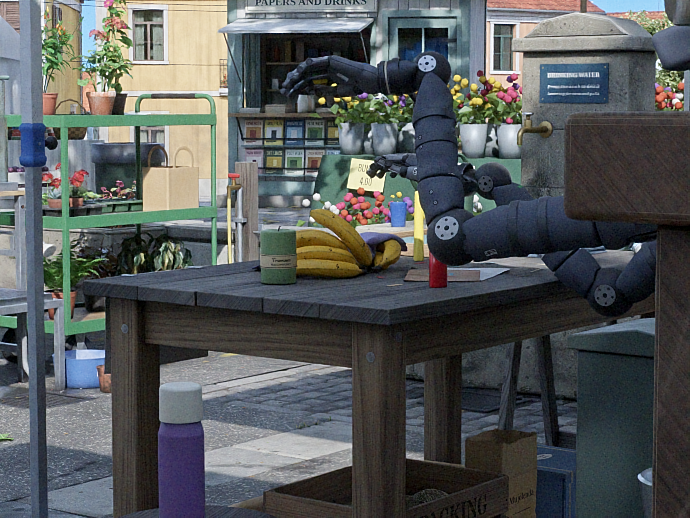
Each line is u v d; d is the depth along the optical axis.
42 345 3.395
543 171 6.945
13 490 4.894
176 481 2.549
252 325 3.001
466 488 3.328
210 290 3.015
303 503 3.080
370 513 2.840
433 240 2.706
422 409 6.187
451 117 2.800
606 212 0.391
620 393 1.409
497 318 3.125
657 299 0.396
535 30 6.916
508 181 3.173
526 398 6.401
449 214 2.707
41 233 3.375
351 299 2.875
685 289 0.391
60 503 4.745
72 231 8.442
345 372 7.030
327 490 3.287
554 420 4.445
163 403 2.550
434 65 2.820
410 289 3.026
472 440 3.401
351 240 3.233
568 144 0.396
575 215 0.397
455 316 3.010
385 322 2.748
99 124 6.979
